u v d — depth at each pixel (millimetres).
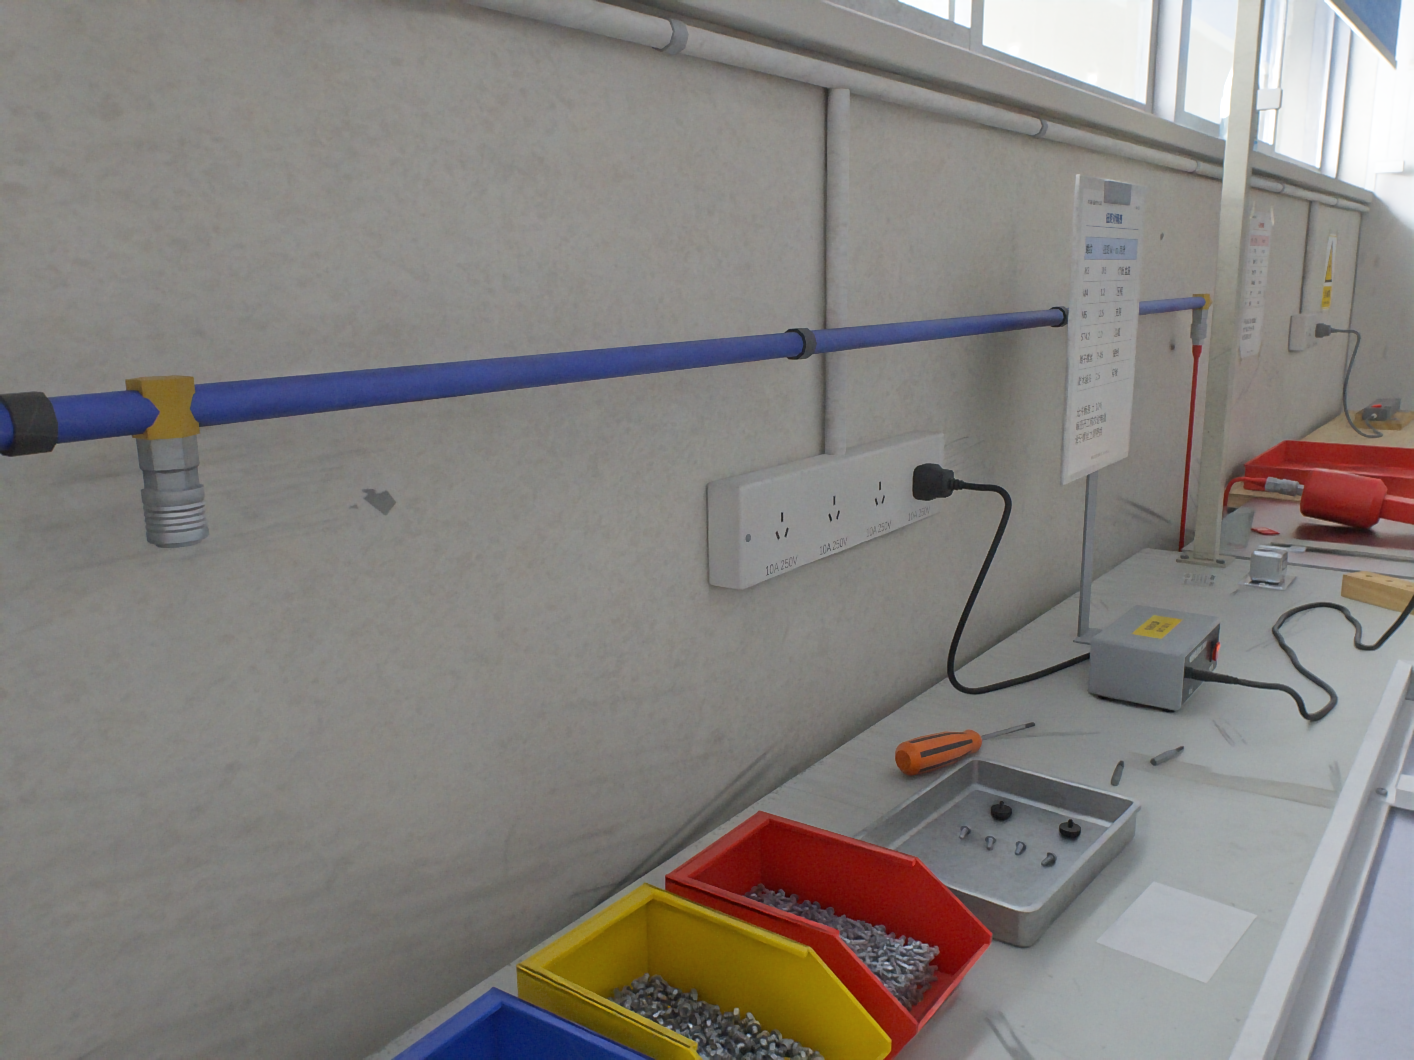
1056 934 759
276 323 606
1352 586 1509
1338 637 1358
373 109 638
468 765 756
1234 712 1133
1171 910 784
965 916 695
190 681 591
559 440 789
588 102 772
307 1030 676
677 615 922
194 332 570
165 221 552
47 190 508
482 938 786
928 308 1216
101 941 569
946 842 875
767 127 942
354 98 627
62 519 530
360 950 701
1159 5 2070
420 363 685
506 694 777
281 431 616
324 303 627
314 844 665
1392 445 2804
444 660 728
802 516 989
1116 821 849
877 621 1208
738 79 903
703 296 900
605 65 781
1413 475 2376
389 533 681
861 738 1084
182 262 561
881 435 1165
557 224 763
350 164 630
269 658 626
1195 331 1949
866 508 1081
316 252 620
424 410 692
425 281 681
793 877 766
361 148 635
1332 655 1295
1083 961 729
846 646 1159
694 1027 625
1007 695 1188
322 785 664
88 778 554
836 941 627
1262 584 1572
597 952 653
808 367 1037
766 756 1059
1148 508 1985
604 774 871
